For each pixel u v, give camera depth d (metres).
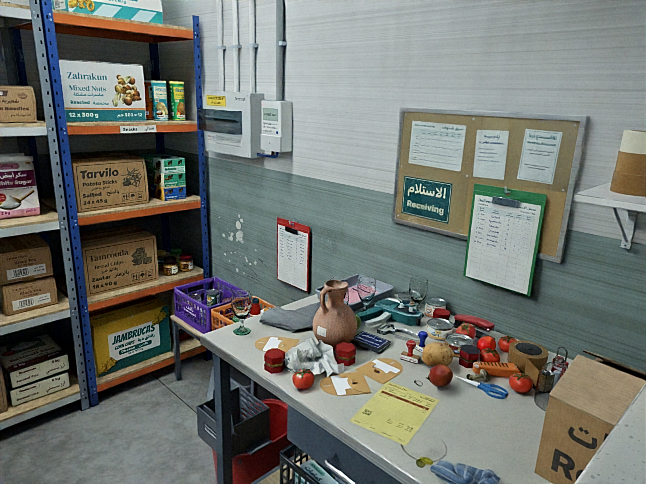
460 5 1.538
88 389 2.542
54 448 2.266
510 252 1.529
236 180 2.571
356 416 1.183
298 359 1.343
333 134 2.020
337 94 1.965
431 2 1.606
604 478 0.255
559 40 1.356
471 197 1.608
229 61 2.430
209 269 2.936
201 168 2.697
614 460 0.268
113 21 2.220
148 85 2.562
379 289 1.939
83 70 2.222
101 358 2.585
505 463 1.052
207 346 1.531
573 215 1.411
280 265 2.401
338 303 1.452
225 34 2.414
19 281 2.251
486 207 1.559
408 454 1.067
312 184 2.162
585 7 1.299
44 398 2.426
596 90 1.314
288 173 2.264
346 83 1.922
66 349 2.877
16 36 2.381
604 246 1.367
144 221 3.067
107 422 2.449
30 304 2.306
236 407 2.099
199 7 2.527
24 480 2.082
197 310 2.505
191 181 2.900
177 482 2.091
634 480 0.254
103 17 2.188
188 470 2.158
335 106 1.984
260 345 1.499
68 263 2.313
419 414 1.199
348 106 1.936
